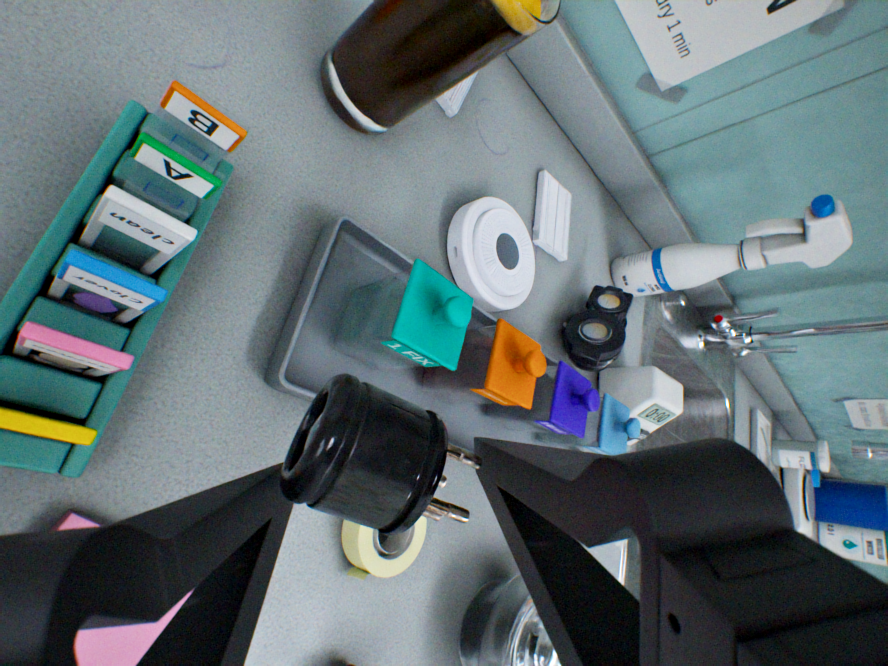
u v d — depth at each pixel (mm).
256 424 254
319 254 275
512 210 410
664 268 546
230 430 244
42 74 201
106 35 219
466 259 362
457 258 367
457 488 362
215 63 255
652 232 664
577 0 418
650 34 429
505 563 396
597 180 589
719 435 929
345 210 308
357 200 316
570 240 525
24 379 170
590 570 91
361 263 309
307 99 295
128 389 214
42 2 203
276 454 261
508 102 459
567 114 511
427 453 100
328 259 291
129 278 149
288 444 266
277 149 277
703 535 55
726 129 505
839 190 547
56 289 171
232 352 248
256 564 93
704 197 605
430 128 375
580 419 356
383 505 96
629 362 612
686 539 55
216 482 237
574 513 74
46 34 203
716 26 410
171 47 240
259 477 101
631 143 529
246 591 87
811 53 415
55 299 186
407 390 329
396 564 291
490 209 391
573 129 527
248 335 255
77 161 207
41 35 202
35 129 198
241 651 84
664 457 61
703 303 812
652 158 565
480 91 427
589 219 564
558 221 492
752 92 461
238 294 253
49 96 202
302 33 296
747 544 55
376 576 280
